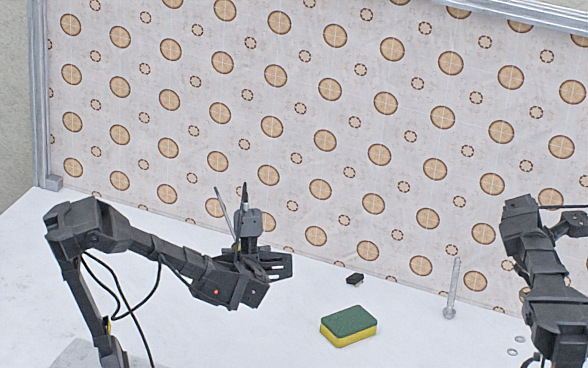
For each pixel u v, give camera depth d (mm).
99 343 2107
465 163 2502
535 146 2431
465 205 2546
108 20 2650
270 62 2557
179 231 2788
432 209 2577
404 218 2611
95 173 2850
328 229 2692
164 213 2831
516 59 2364
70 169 2871
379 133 2541
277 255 2244
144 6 2603
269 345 2488
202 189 2763
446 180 2535
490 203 2523
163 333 2494
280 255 2245
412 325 2574
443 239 2600
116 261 2679
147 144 2761
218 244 2758
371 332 2526
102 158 2823
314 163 2629
